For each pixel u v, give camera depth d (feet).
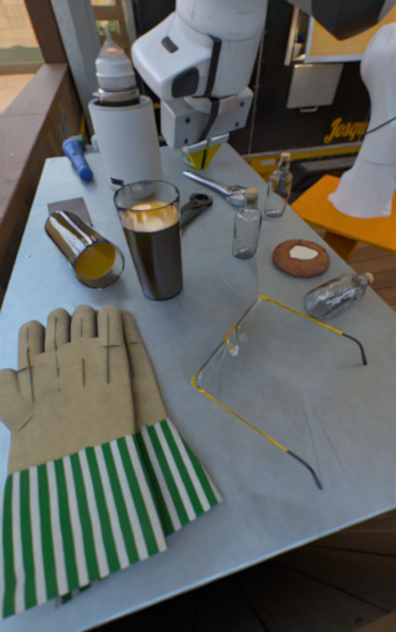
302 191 8.878
